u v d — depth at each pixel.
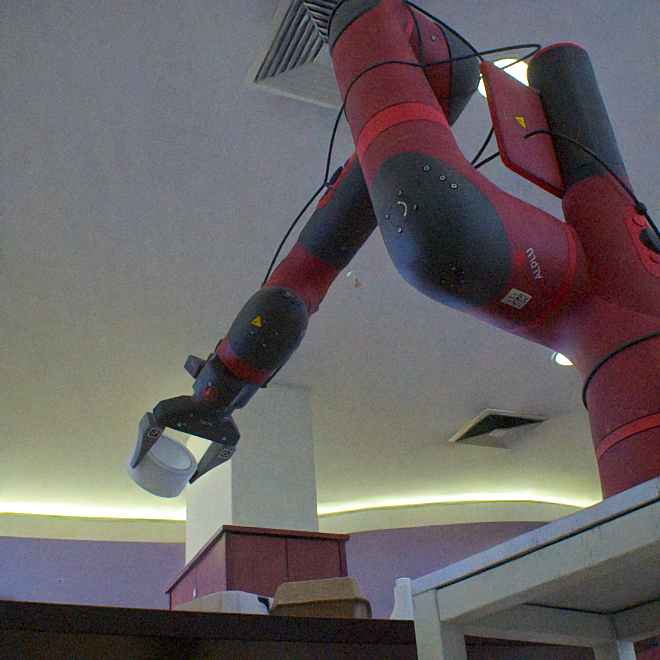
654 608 0.943
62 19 2.683
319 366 4.611
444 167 0.891
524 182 3.496
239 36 2.796
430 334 4.422
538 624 0.903
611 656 0.966
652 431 0.793
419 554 6.764
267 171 3.339
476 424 5.337
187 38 2.786
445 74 1.199
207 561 4.269
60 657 0.924
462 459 5.777
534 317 0.945
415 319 4.294
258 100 3.034
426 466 5.829
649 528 0.670
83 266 3.748
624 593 0.914
